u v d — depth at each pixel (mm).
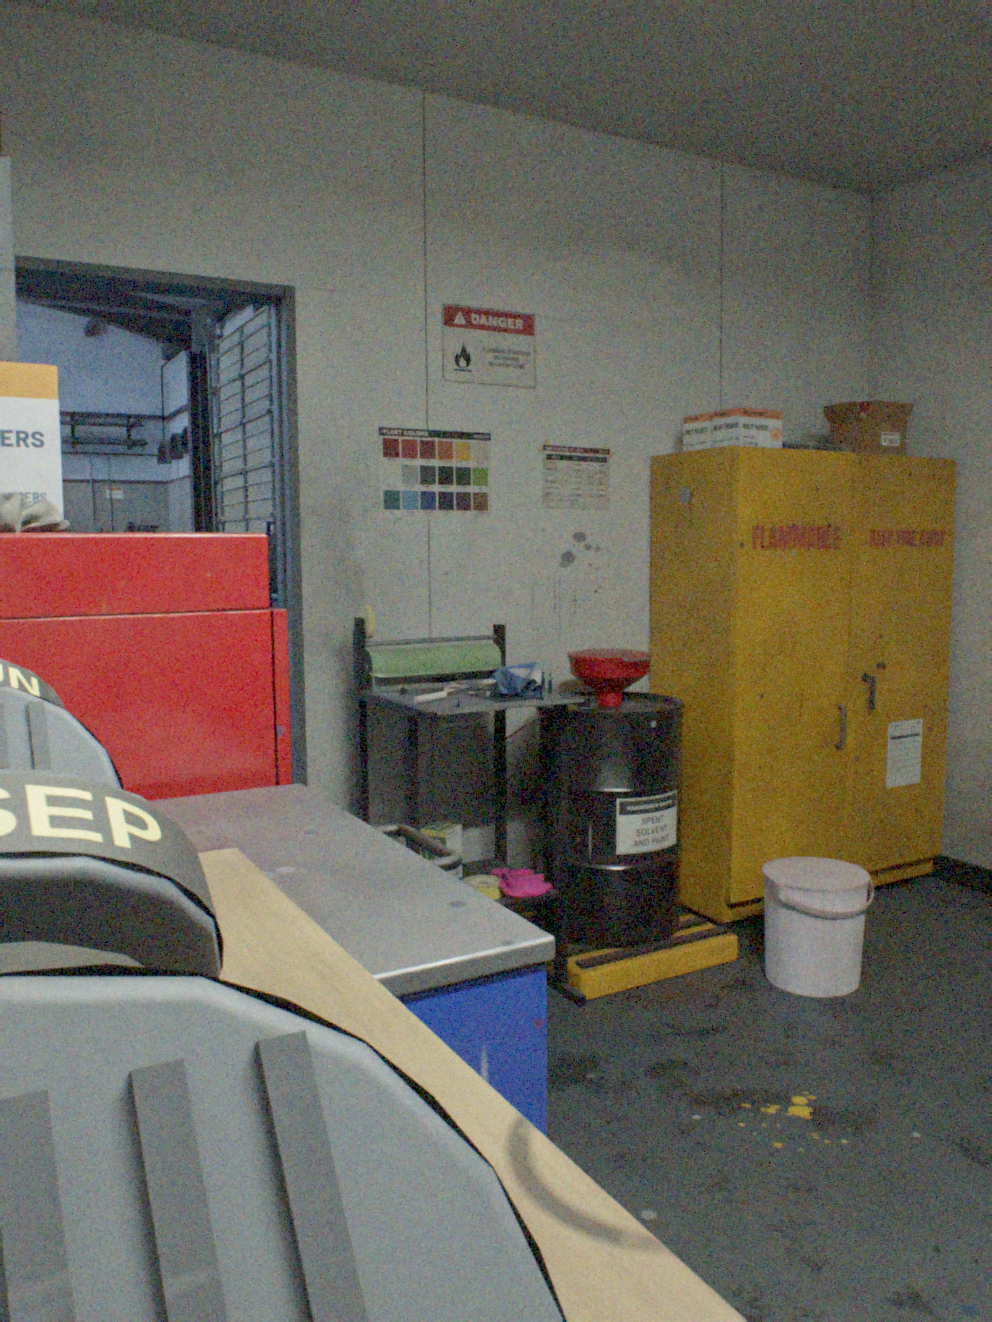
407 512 3265
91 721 1229
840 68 3014
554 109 3310
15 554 1172
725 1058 2641
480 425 3367
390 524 3243
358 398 3154
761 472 3350
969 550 3858
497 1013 765
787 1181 2114
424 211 3204
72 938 161
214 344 13653
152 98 2783
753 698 3419
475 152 3272
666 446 3746
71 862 154
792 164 3792
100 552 1218
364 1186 82
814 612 3523
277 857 986
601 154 3503
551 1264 192
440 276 3251
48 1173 72
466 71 3036
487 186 3303
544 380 3471
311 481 3104
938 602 3840
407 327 3212
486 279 3331
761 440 3427
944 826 4025
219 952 192
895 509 3679
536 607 3534
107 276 2759
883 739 3754
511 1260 83
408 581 3290
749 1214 2008
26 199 2654
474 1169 86
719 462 3380
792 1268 1850
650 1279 188
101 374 16253
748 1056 2650
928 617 3819
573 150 3448
